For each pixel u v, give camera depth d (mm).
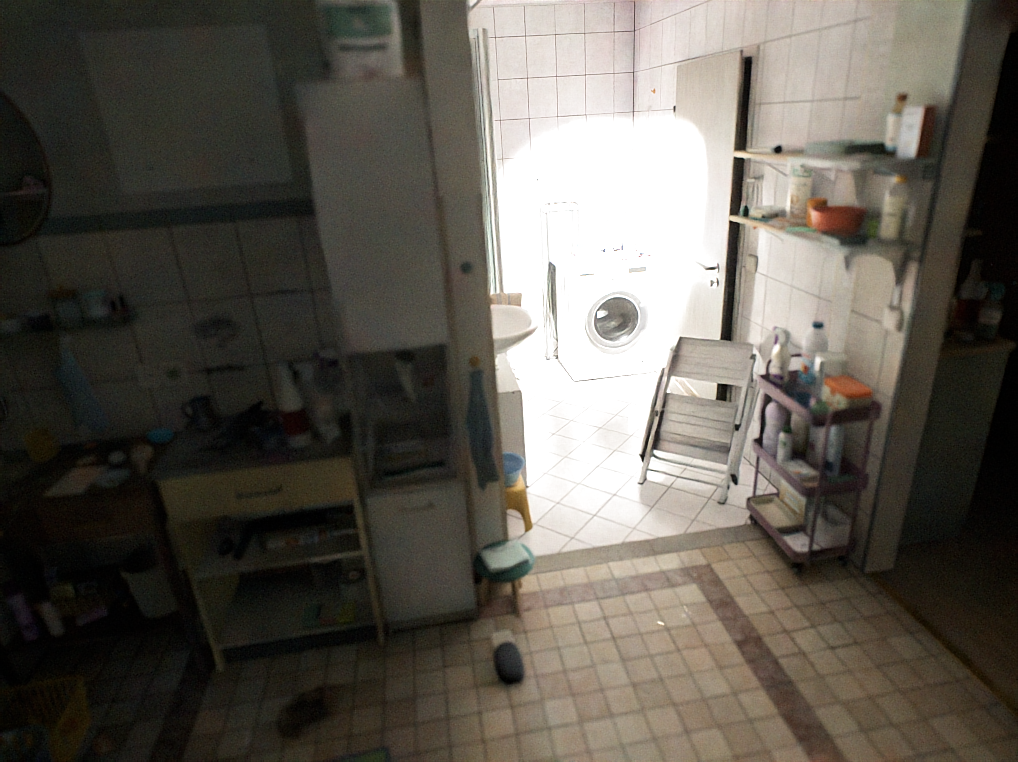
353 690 2166
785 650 2215
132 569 2265
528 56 4234
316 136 1709
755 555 2691
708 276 3451
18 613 2124
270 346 2245
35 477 2034
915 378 2232
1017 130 3908
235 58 1906
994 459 3277
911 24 2004
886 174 2182
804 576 2554
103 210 2000
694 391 3819
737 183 3914
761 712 1995
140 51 1861
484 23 4120
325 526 2335
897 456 2350
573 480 3327
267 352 2251
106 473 1991
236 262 2122
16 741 1859
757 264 3076
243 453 2018
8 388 2153
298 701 2135
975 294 2474
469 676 2191
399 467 2292
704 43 3344
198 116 1946
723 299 3290
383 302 1905
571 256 4502
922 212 2047
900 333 2202
